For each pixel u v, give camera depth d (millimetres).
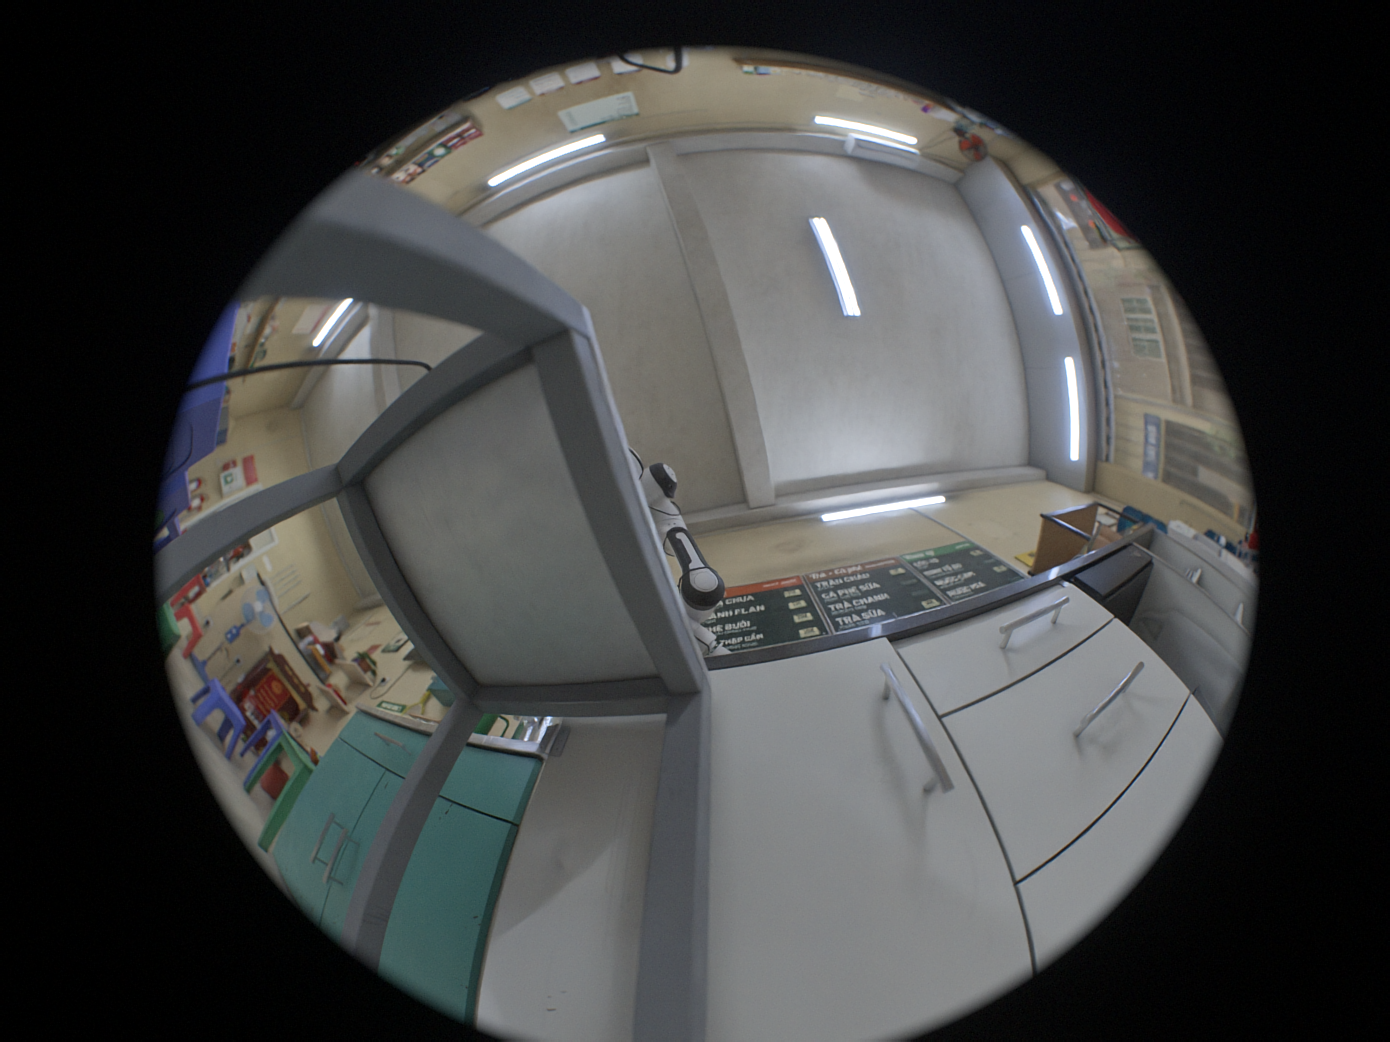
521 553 269
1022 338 1616
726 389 2106
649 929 87
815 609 1315
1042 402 1809
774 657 410
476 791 328
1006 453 2373
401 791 176
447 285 57
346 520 212
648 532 253
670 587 282
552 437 220
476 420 209
